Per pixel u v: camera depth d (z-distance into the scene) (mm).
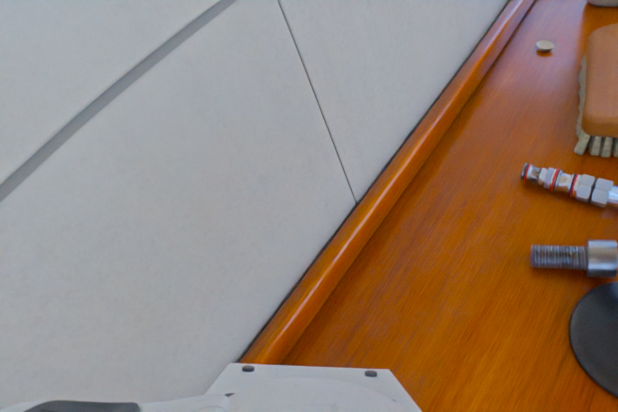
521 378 274
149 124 210
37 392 203
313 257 366
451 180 413
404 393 155
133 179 212
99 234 207
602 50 393
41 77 158
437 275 350
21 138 160
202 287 274
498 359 289
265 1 240
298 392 90
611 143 355
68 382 216
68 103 170
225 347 312
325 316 361
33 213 178
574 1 546
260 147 275
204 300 279
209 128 239
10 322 183
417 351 314
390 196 398
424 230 385
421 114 441
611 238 314
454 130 458
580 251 294
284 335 331
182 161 232
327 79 305
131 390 253
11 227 172
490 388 278
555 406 255
